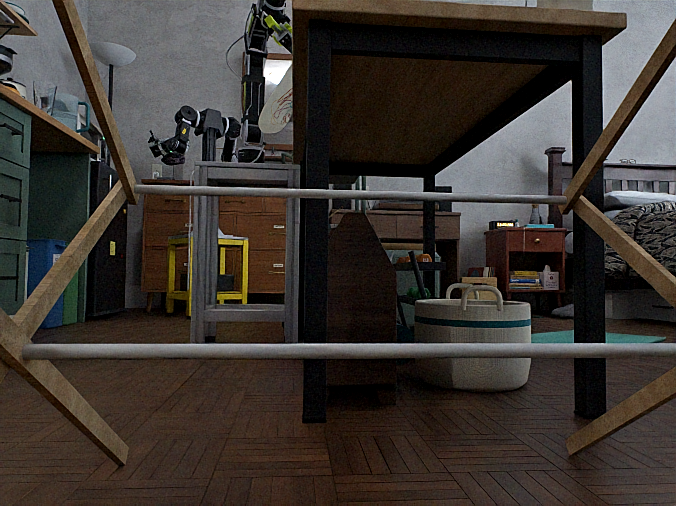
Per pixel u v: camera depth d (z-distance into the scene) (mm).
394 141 1712
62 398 482
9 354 393
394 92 1254
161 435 792
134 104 3740
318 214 882
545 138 4013
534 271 3895
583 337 922
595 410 911
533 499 579
